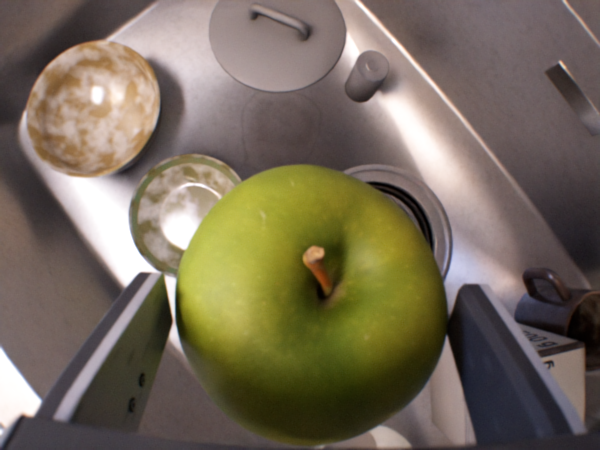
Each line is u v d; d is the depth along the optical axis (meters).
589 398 0.431
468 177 0.432
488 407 0.086
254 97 0.414
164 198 0.393
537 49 0.292
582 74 0.272
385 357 0.096
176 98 0.406
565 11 0.247
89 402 0.069
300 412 0.093
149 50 0.406
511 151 0.407
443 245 0.430
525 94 0.337
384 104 0.428
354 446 0.395
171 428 0.283
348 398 0.094
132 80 0.385
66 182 0.389
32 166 0.384
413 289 0.104
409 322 0.100
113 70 0.380
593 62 0.256
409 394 0.102
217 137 0.408
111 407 0.078
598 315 0.372
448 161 0.431
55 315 0.259
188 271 0.108
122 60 0.368
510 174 0.433
